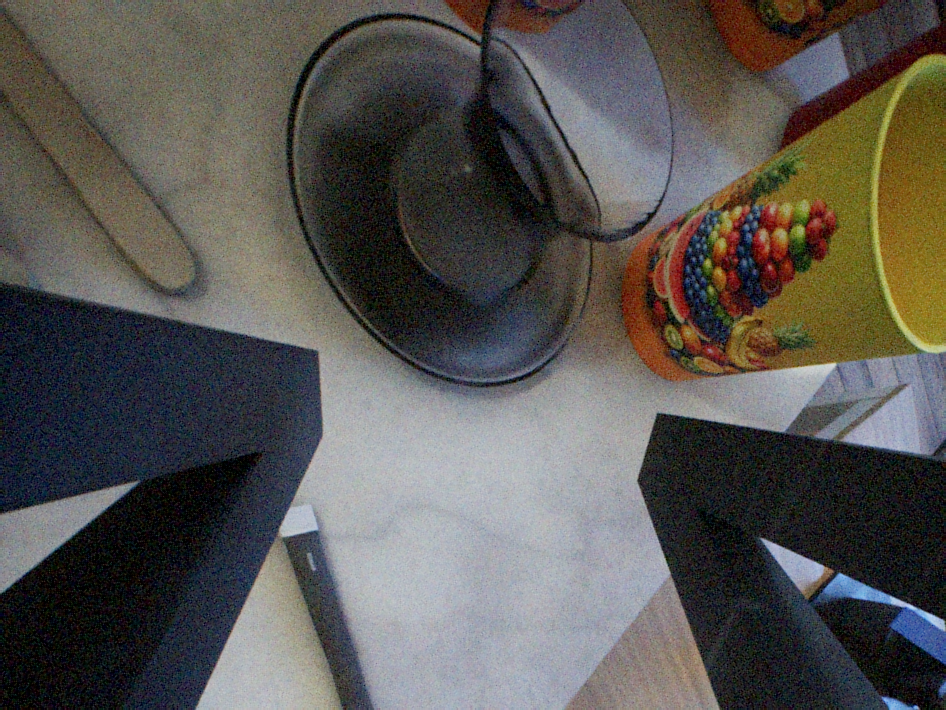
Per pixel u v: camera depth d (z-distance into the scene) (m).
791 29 0.265
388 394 0.219
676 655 0.580
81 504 0.174
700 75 0.276
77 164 0.157
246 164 0.183
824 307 0.199
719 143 0.289
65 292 0.165
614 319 0.271
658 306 0.253
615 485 0.288
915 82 0.186
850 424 0.703
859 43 1.637
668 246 0.244
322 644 0.217
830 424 0.735
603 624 0.298
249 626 0.206
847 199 0.177
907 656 0.675
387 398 0.219
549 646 0.281
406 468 0.228
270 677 0.212
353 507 0.219
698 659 0.599
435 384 0.229
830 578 0.705
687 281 0.236
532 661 0.277
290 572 0.210
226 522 0.050
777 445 0.055
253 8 0.178
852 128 0.177
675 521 0.074
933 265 0.231
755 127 0.300
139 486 0.050
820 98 0.295
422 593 0.240
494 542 0.255
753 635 0.059
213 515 0.050
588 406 0.271
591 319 0.264
